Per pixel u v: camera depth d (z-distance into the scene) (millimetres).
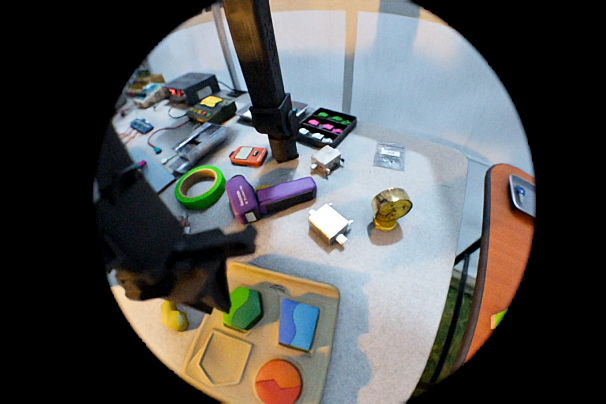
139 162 447
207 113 555
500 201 350
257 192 348
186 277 134
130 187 106
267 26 236
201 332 227
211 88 717
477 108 414
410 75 453
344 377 206
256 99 318
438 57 388
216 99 594
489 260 280
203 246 125
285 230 337
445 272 276
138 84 870
